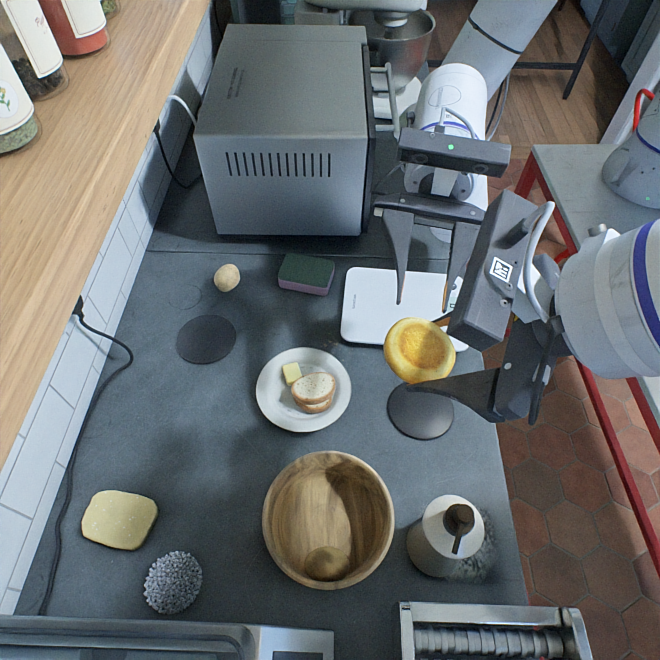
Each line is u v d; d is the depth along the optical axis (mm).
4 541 549
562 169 1092
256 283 881
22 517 580
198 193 1031
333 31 957
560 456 1636
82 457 682
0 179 259
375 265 911
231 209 858
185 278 886
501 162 509
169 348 794
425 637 460
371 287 855
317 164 780
